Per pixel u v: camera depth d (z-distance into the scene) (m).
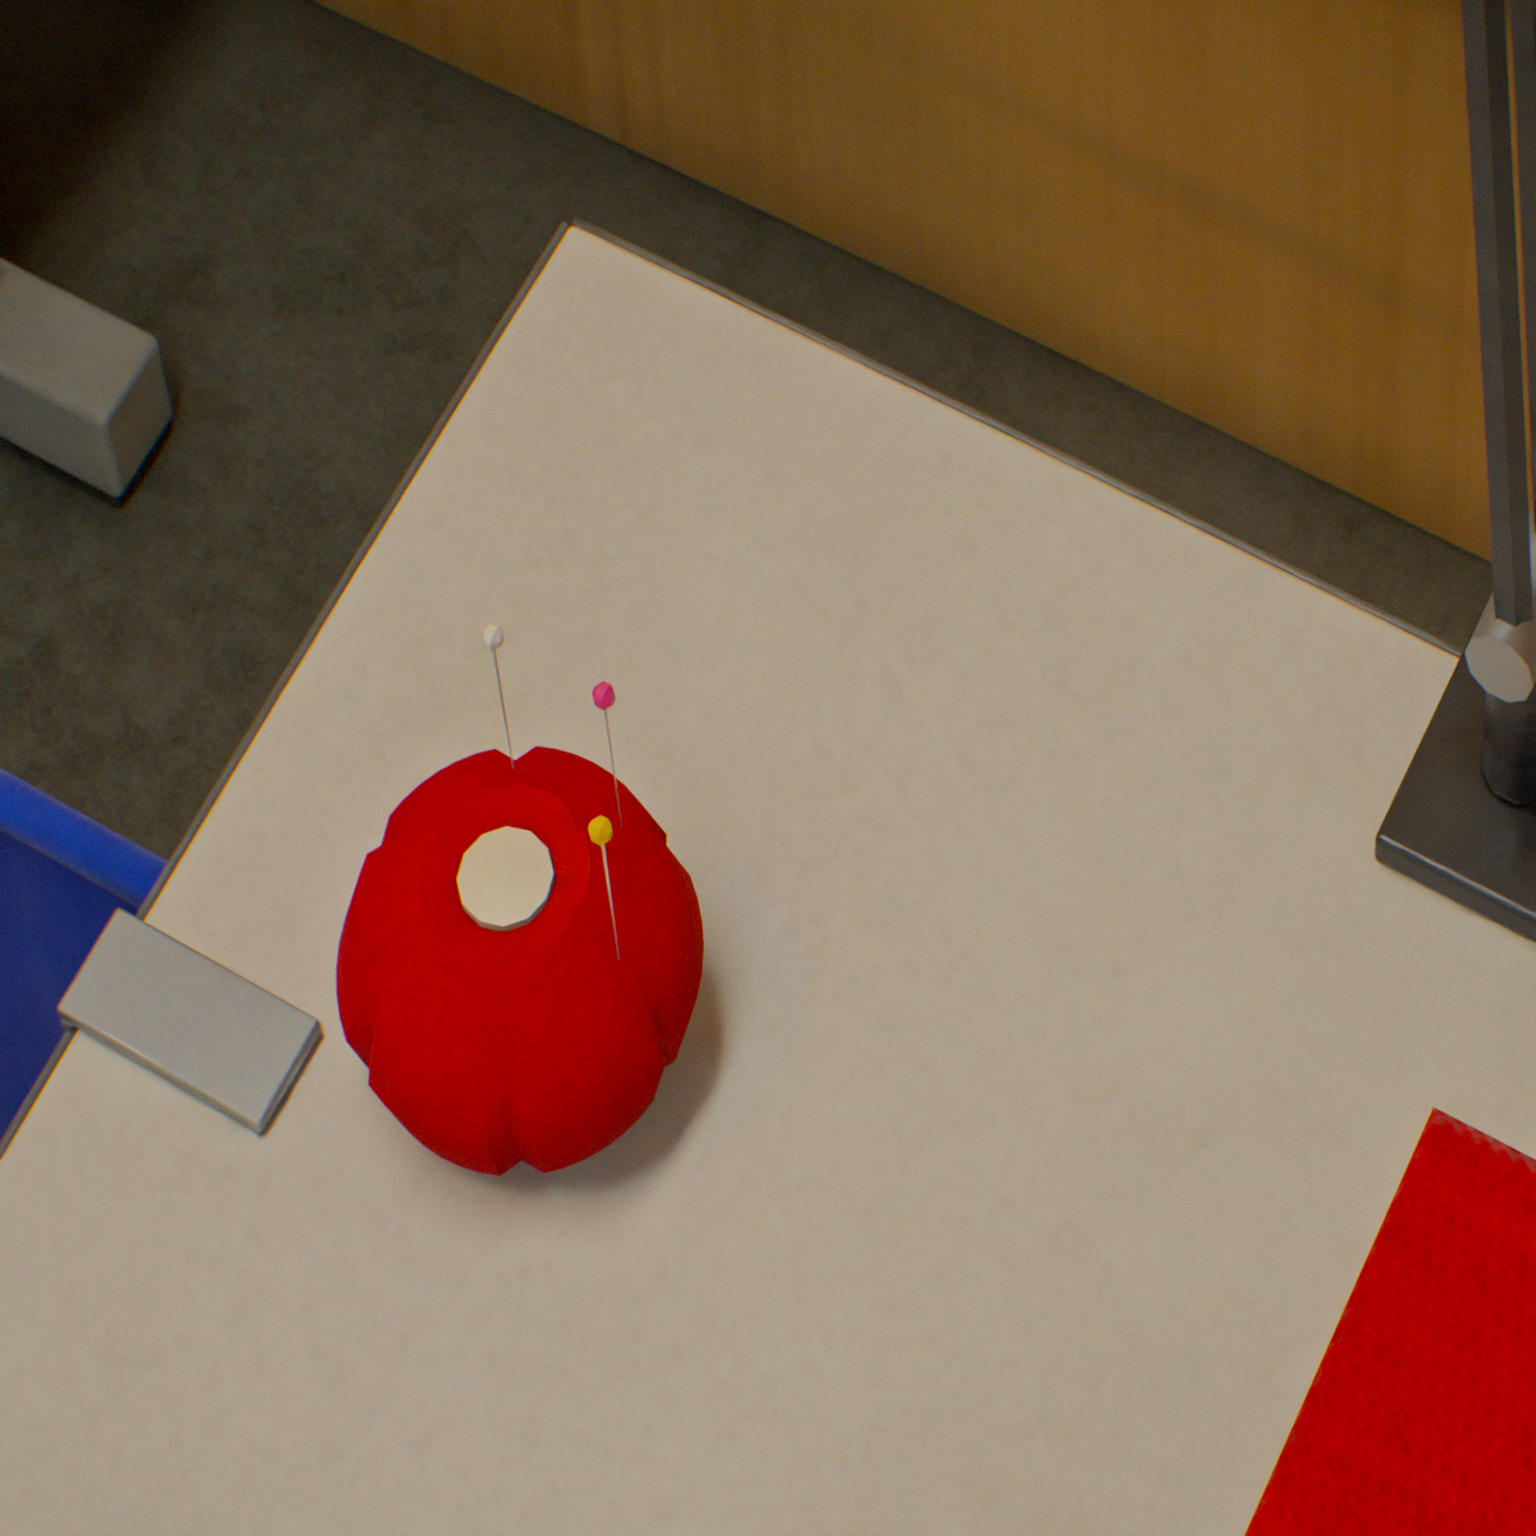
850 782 0.880
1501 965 0.855
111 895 0.971
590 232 0.950
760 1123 0.844
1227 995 0.854
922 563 0.904
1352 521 1.882
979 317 1.940
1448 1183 0.831
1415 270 1.776
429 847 0.827
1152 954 0.859
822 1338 0.823
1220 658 0.890
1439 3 1.673
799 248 1.962
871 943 0.862
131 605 1.885
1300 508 1.886
